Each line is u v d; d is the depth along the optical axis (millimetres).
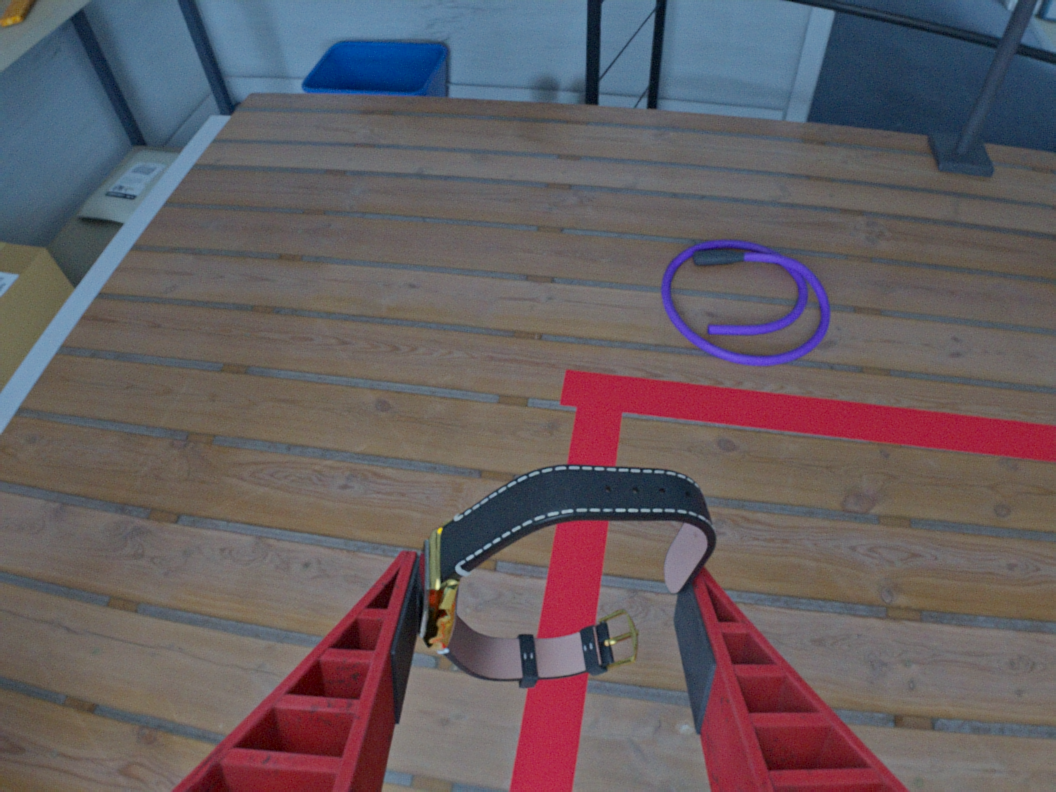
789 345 562
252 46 2280
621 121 768
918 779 364
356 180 715
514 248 642
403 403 537
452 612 153
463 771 379
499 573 451
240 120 800
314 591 447
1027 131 2244
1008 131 2242
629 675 409
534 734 390
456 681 410
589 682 407
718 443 507
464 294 607
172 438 523
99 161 1870
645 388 539
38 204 1682
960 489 476
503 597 441
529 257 634
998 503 468
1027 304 584
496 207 679
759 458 498
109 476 503
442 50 2113
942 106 2335
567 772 377
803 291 588
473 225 664
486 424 523
